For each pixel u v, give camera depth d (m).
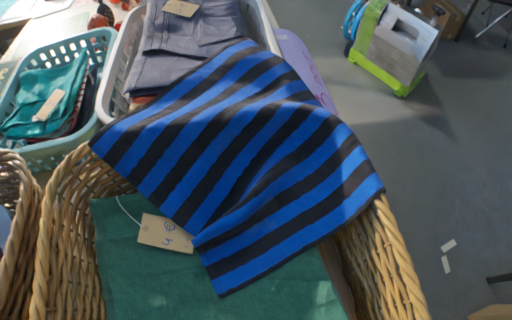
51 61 0.500
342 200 0.288
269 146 0.336
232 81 0.368
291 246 0.281
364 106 1.517
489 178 1.250
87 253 0.289
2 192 0.316
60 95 0.404
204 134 0.307
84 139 0.348
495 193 1.194
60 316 0.202
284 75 0.377
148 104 0.334
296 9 2.129
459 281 0.945
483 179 1.247
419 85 1.656
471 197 1.186
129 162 0.297
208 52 0.395
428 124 1.461
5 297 0.181
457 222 1.110
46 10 0.742
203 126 0.305
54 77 0.457
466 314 0.860
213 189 0.317
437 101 1.579
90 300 0.257
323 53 1.785
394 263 0.237
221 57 0.382
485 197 1.182
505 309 0.783
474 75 1.794
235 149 0.323
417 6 2.343
